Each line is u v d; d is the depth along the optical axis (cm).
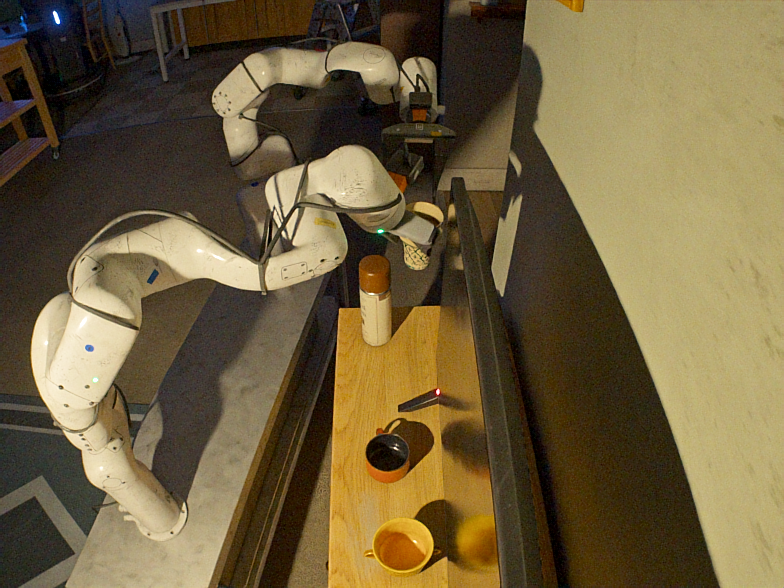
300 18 441.0
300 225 58.1
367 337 114.3
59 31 337.7
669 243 50.2
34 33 340.6
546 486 93.4
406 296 207.6
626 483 59.4
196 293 208.2
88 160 302.0
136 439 108.6
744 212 36.4
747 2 31.8
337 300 182.3
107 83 420.9
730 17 34.0
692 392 45.5
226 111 106.5
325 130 315.3
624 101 57.6
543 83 88.9
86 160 302.3
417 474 92.8
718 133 38.9
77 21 452.6
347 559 80.5
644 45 50.0
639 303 57.9
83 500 137.2
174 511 92.6
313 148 297.7
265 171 125.7
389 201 63.7
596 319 71.6
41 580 116.4
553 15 78.5
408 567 78.7
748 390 36.1
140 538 90.9
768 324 33.7
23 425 155.1
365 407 103.6
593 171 70.1
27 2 324.1
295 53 101.5
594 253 71.7
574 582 73.7
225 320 136.7
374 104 324.5
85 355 49.4
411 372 110.2
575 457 78.8
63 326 54.7
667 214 50.2
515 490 41.0
